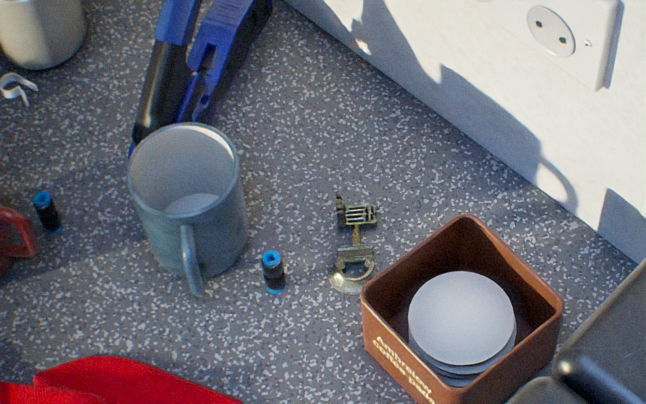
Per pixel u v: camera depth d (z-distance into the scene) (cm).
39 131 103.1
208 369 93.7
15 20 99.9
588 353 48.5
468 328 89.8
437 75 101.0
